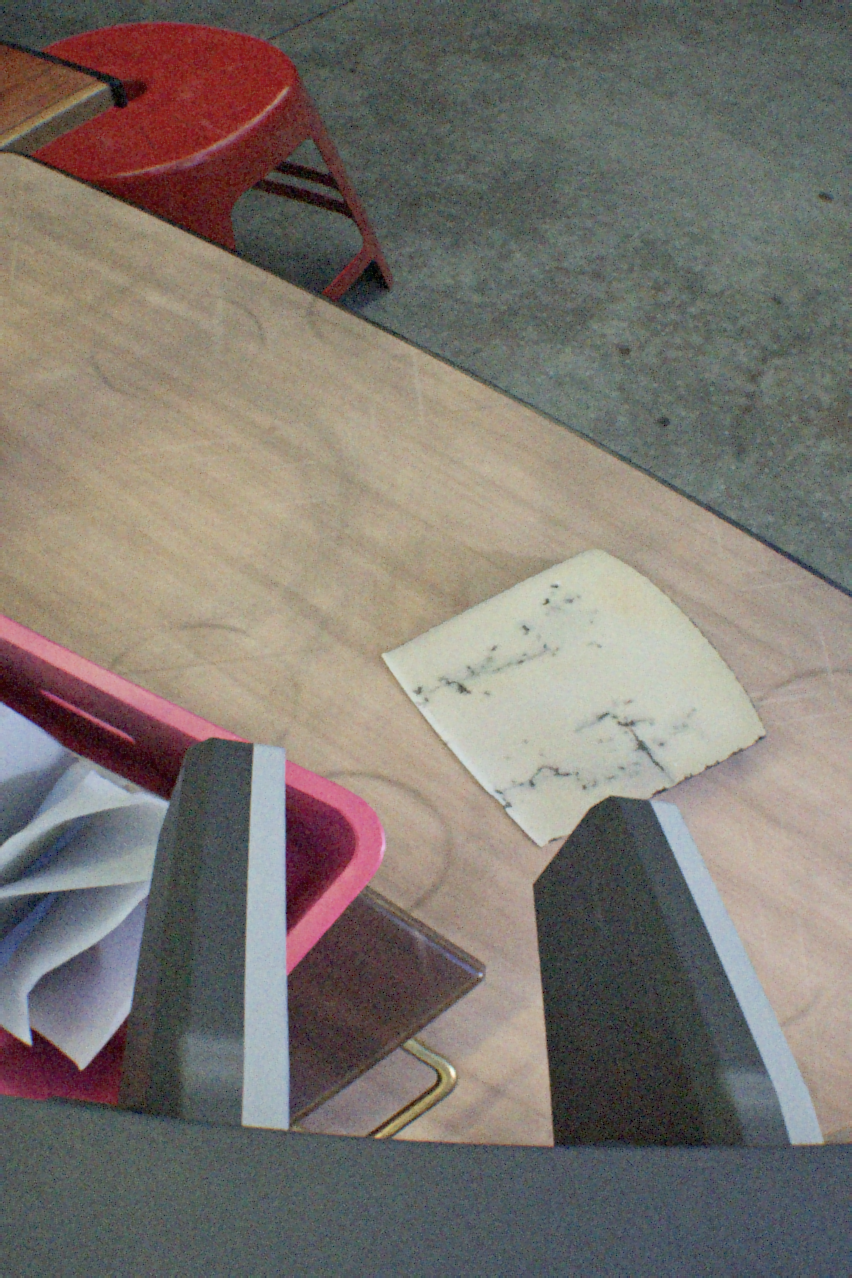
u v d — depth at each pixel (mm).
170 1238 54
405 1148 64
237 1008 84
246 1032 82
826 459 1311
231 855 103
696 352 1359
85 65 956
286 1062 80
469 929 405
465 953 395
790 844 416
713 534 458
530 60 1553
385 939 343
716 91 1535
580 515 460
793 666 439
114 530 457
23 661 299
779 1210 64
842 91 1548
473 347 1358
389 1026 333
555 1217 61
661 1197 64
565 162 1470
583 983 116
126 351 486
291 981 338
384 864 413
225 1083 77
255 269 502
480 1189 62
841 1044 388
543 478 465
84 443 471
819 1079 384
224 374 482
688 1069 91
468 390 479
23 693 346
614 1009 107
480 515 460
